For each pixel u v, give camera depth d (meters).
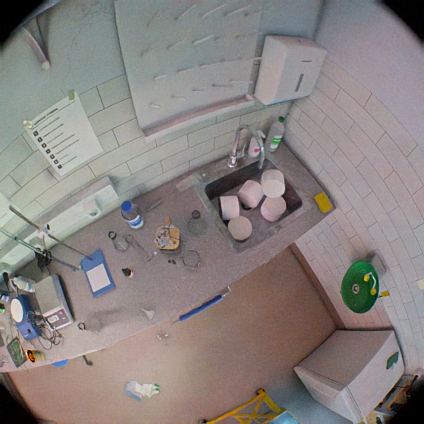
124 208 0.877
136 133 0.752
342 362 1.016
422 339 0.583
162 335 1.576
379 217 0.871
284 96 0.802
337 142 0.948
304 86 0.793
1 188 0.469
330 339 1.502
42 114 0.422
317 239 1.505
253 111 1.011
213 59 0.608
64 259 0.930
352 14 0.381
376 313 1.061
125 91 0.565
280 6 0.462
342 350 1.173
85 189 0.806
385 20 0.263
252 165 1.248
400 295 0.814
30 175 0.551
